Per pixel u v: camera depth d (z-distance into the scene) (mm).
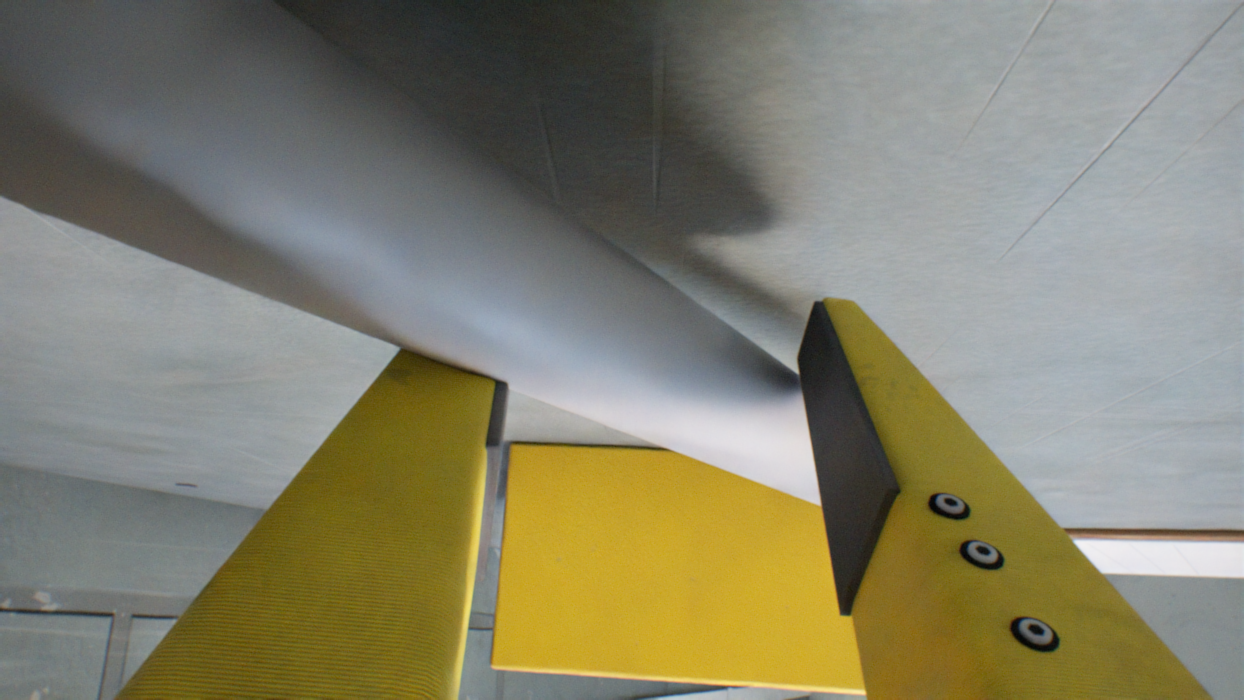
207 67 71
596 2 90
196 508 582
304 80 77
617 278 104
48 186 70
